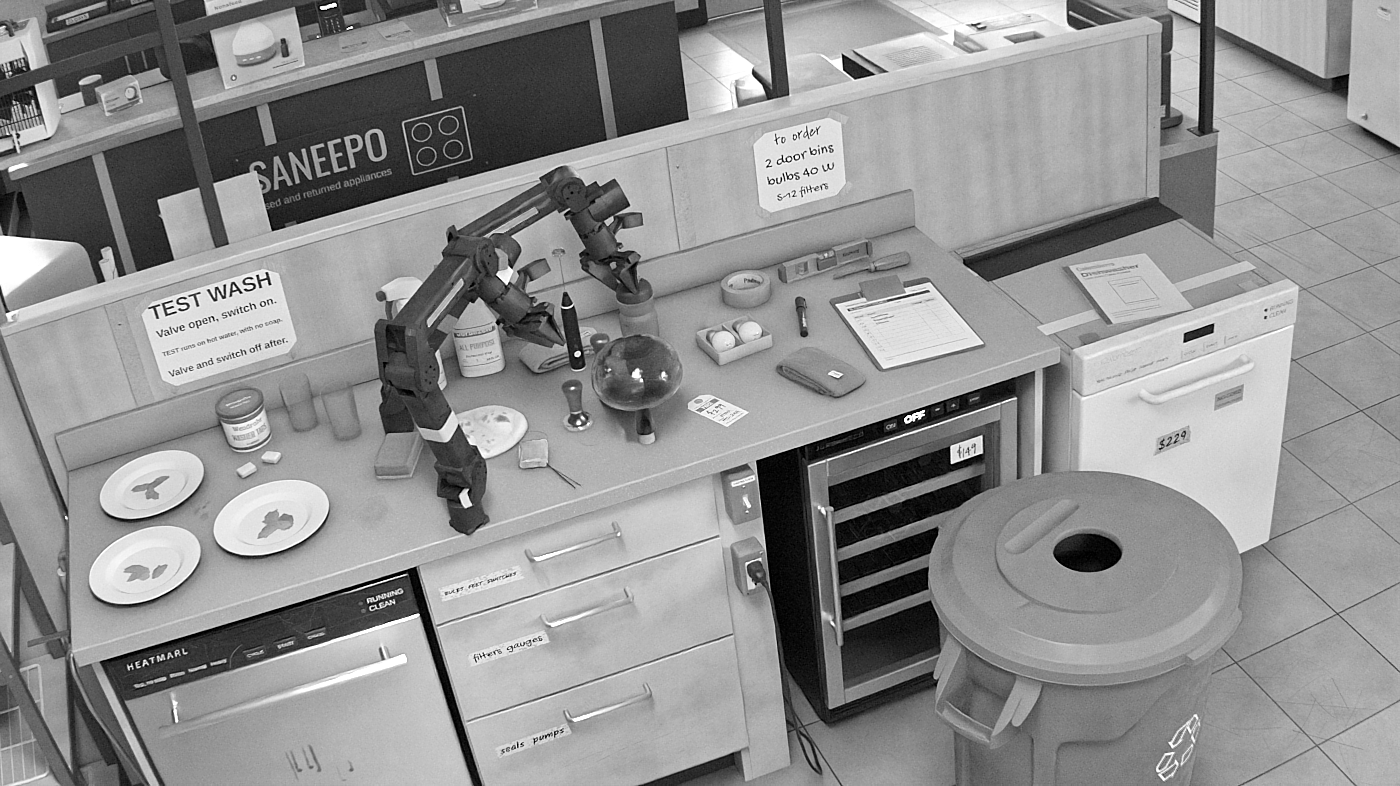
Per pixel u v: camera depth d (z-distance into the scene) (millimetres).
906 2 7658
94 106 2917
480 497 2626
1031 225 3626
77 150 4647
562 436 2882
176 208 2923
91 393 2926
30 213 4720
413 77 5045
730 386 2970
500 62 5139
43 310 2818
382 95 5033
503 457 2842
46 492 2982
